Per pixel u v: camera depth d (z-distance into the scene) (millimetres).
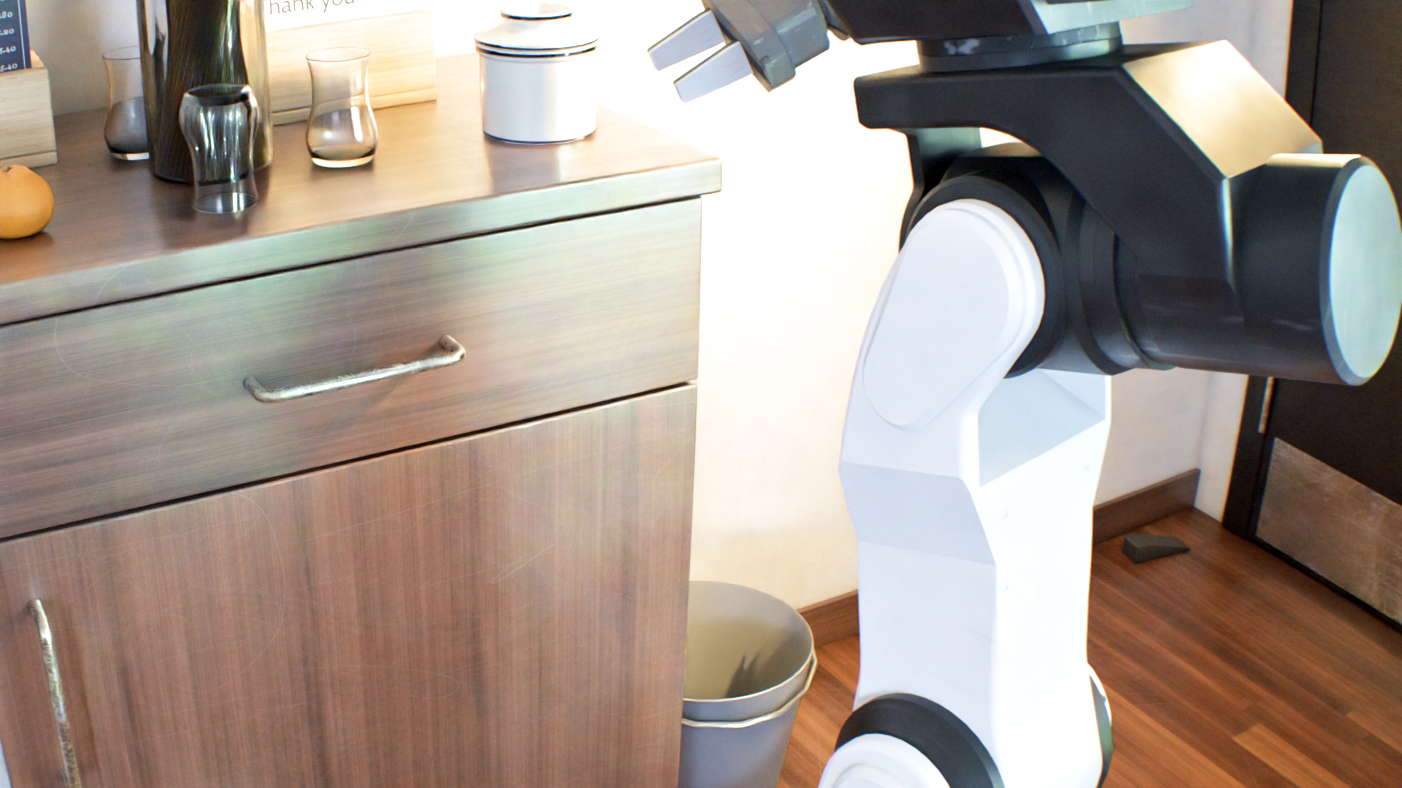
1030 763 927
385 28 1462
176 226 1202
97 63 1549
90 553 1221
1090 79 730
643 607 1469
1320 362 681
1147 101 708
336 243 1200
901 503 911
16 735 1252
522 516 1374
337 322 1235
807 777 1983
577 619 1441
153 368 1187
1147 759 1943
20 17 1332
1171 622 2233
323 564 1310
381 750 1406
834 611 2239
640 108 1818
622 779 1543
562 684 1463
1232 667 2110
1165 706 2045
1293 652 2125
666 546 1453
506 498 1360
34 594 1213
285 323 1218
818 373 2074
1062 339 798
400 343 1264
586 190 1271
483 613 1395
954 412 844
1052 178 794
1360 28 1999
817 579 2214
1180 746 1959
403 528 1329
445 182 1273
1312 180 676
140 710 1290
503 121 1363
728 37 1252
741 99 1870
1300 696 2025
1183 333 739
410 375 1278
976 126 801
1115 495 2447
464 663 1407
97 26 1534
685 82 1216
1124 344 776
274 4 1425
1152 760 1940
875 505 932
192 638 1285
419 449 1308
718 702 1738
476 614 1392
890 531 939
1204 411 2480
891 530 938
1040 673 932
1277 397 2311
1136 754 1956
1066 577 931
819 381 2079
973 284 799
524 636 1424
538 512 1379
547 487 1373
